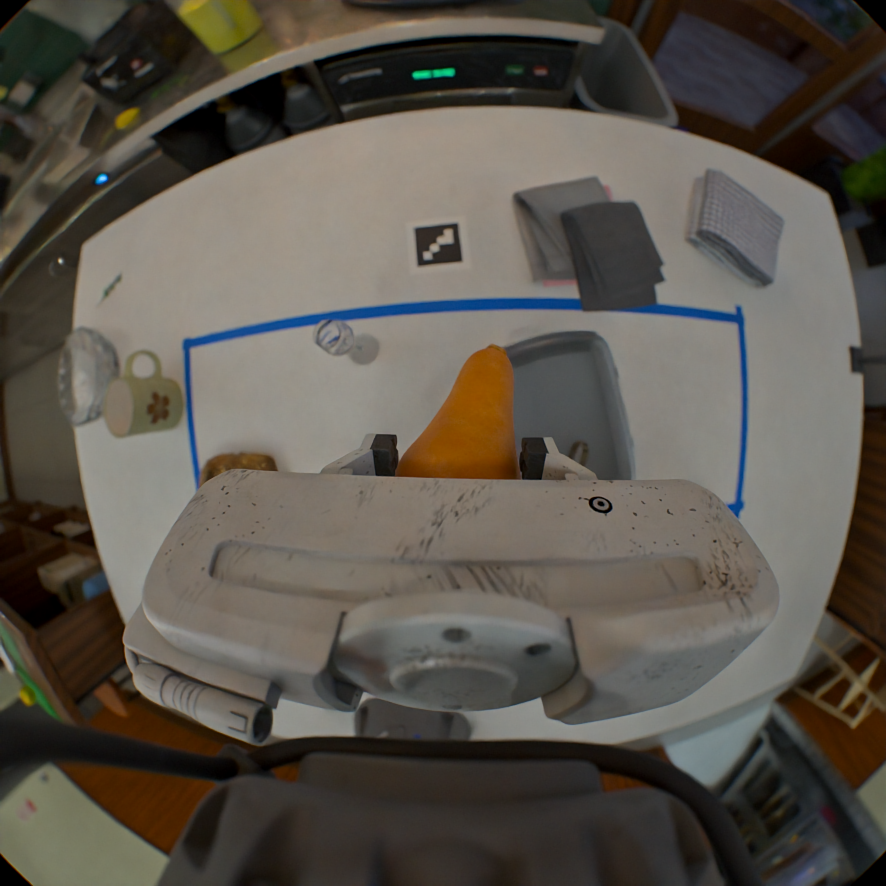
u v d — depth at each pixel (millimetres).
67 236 499
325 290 474
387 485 116
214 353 500
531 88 447
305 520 101
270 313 485
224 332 494
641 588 79
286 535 95
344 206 454
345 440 501
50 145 298
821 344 408
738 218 342
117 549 584
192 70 289
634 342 451
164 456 534
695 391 452
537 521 101
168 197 466
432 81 434
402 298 469
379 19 267
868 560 424
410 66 389
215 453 523
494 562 89
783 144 695
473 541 94
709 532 90
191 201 466
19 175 312
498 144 422
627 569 85
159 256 484
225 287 484
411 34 292
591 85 728
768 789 1025
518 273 452
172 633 64
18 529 993
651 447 469
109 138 314
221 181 457
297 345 488
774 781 1061
